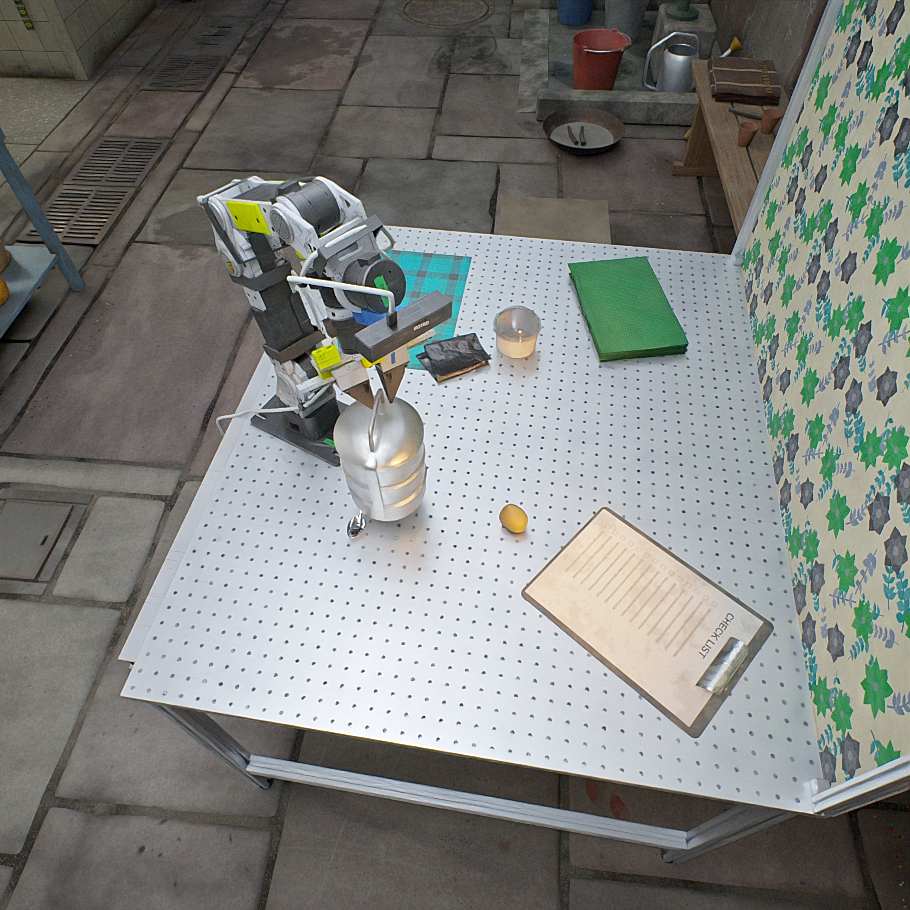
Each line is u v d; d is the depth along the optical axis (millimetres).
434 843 1470
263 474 1187
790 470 1104
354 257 781
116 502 2031
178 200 3035
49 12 3525
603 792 1528
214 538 1108
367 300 752
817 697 917
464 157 3232
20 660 1736
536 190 3048
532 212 2931
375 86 3703
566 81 3682
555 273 1522
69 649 1752
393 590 1046
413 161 3214
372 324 746
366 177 3132
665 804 1510
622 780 876
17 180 2264
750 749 897
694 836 1254
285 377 1099
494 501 1145
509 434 1235
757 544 1087
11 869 1453
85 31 3745
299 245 772
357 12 4353
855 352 928
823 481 978
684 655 972
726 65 2699
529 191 3043
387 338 735
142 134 3411
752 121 2511
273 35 4147
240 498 1156
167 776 1560
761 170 2302
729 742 903
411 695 947
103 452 2151
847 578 874
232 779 1554
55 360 2419
